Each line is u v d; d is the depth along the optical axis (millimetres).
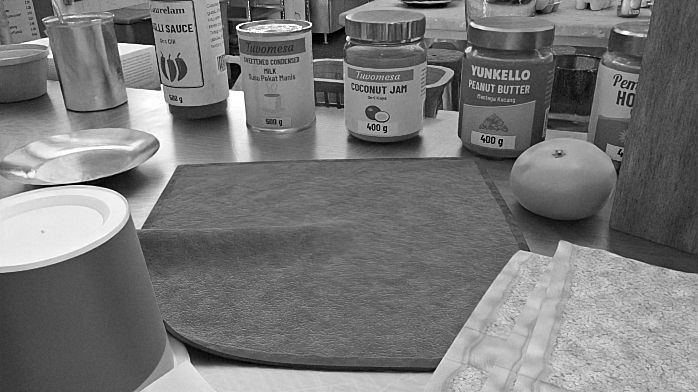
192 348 296
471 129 511
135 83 843
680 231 365
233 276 350
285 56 551
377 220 410
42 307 212
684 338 270
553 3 1887
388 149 539
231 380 275
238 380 275
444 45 5042
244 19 3842
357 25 509
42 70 716
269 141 565
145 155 509
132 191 468
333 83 665
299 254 366
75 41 629
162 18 579
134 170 507
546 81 485
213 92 618
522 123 491
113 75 665
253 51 552
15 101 704
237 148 550
